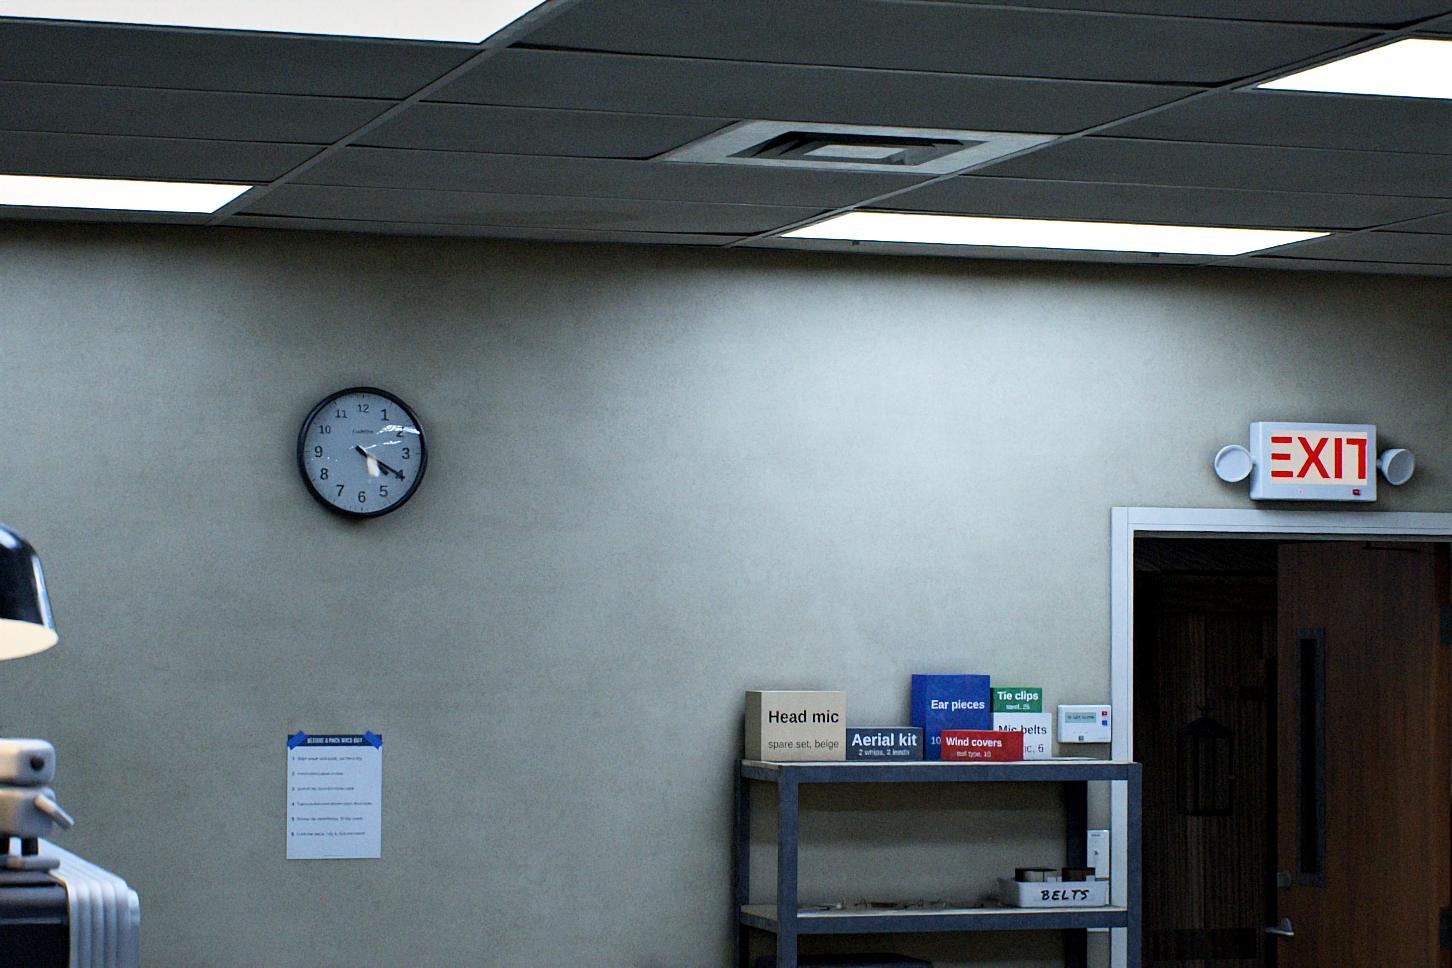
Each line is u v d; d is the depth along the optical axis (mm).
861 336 8507
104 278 7964
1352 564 9616
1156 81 5806
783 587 8423
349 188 7314
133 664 7952
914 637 8519
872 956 8304
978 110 6106
